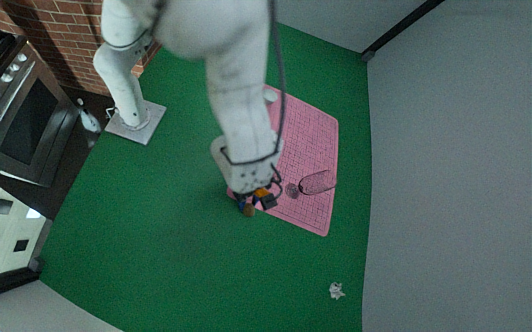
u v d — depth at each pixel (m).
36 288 0.446
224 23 0.113
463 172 0.411
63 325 0.365
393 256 0.444
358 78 0.769
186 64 0.748
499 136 0.408
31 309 0.358
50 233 0.540
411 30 0.684
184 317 0.474
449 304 0.366
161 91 0.701
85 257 0.522
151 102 0.667
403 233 0.443
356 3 0.700
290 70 0.757
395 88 0.623
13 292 0.376
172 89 0.704
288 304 0.477
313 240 0.534
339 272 0.498
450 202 0.404
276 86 0.720
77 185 0.588
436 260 0.388
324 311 0.463
